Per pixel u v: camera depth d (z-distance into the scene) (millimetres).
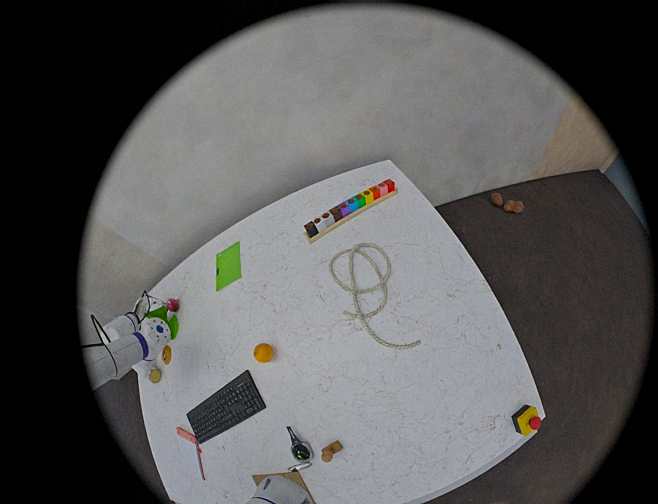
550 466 705
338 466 415
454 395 460
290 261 658
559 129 906
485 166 1295
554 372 1003
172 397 505
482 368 475
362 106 634
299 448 438
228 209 807
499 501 699
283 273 644
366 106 640
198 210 697
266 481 365
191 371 544
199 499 325
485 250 1424
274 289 626
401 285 587
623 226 1373
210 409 473
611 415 654
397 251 629
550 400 933
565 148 1207
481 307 537
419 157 1043
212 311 625
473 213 1569
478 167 1286
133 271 636
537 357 1075
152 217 533
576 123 785
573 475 569
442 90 614
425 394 471
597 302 1104
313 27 232
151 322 341
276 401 495
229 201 772
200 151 475
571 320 1112
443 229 646
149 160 334
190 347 580
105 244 379
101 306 539
